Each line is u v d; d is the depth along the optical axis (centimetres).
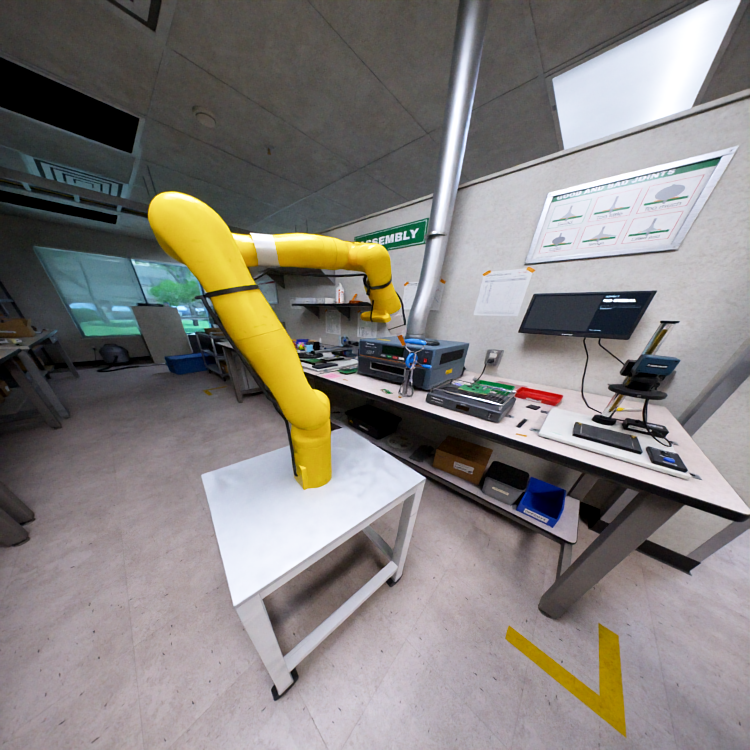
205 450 172.1
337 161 176.1
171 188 223.5
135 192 233.5
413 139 151.6
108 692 63.3
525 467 138.1
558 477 127.7
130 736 57.0
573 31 92.1
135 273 408.8
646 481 49.0
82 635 74.1
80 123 146.1
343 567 96.1
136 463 155.7
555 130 140.3
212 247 31.0
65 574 90.6
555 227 97.0
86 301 375.9
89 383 310.6
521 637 76.6
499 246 112.1
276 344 38.8
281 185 212.3
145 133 152.9
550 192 94.3
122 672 66.9
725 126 67.5
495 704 63.3
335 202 241.5
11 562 94.3
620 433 64.5
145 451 168.8
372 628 77.8
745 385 74.2
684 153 73.0
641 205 81.2
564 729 59.7
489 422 74.1
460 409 79.8
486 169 180.4
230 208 264.3
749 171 67.3
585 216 90.6
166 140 159.2
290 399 43.4
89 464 153.4
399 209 138.5
